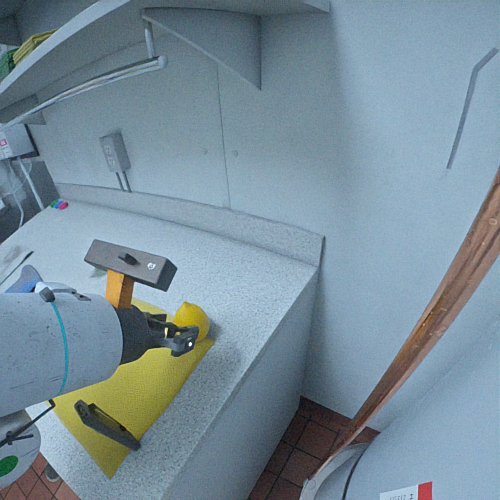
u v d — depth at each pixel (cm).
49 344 16.1
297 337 71.2
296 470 119.8
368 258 55.1
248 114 40.3
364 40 23.3
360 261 56.7
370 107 31.7
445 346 62.3
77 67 34.7
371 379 89.3
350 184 44.1
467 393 21.1
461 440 18.9
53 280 58.9
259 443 84.0
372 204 45.2
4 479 15.4
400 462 30.8
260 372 54.4
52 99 27.0
